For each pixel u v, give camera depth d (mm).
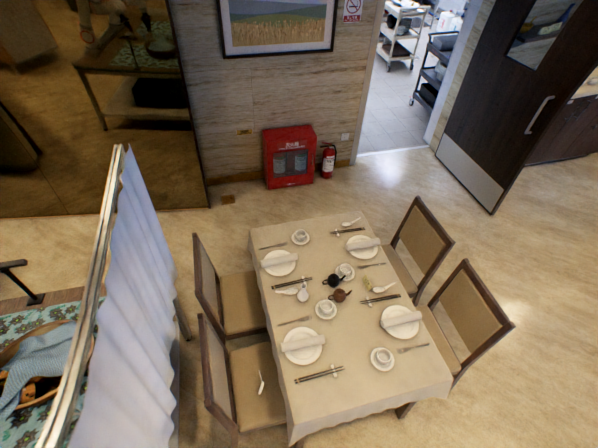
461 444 2254
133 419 1099
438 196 3851
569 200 3883
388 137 4610
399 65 6163
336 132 3797
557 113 2859
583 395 2522
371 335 1908
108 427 913
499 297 2997
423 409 2372
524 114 3091
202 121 3313
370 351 1847
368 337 1899
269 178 3689
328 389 1710
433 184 3988
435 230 2289
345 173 4065
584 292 3078
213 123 3355
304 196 3768
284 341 1847
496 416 2374
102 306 975
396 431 2277
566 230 3571
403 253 3283
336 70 3308
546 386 2530
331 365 1776
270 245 2308
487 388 2486
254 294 2389
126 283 1188
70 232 3298
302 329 1896
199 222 3448
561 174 4194
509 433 2319
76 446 788
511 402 2438
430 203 3769
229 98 3226
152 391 1366
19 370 1612
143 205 1607
